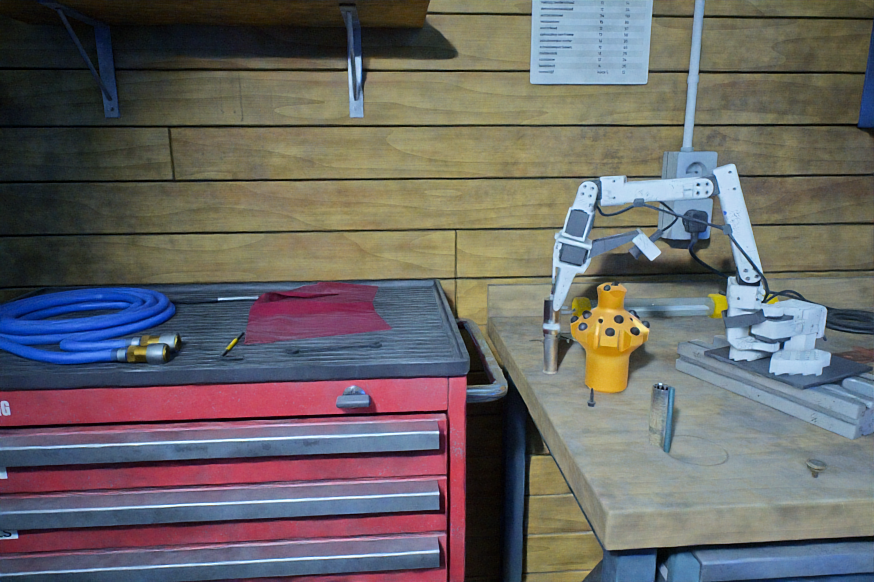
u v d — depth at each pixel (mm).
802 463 601
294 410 679
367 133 1074
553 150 1105
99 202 1065
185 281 1107
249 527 690
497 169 1105
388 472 688
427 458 688
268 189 1082
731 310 734
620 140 1111
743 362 753
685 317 1129
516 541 1201
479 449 1229
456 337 758
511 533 1196
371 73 1051
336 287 1078
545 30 1049
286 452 644
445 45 1050
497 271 1148
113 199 1066
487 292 1145
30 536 672
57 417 660
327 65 1042
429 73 1058
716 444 640
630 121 1104
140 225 1080
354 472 685
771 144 1134
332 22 989
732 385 775
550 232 1139
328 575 712
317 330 823
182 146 1055
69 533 675
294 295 982
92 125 1037
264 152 1068
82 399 658
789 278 1183
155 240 1086
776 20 1083
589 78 1072
